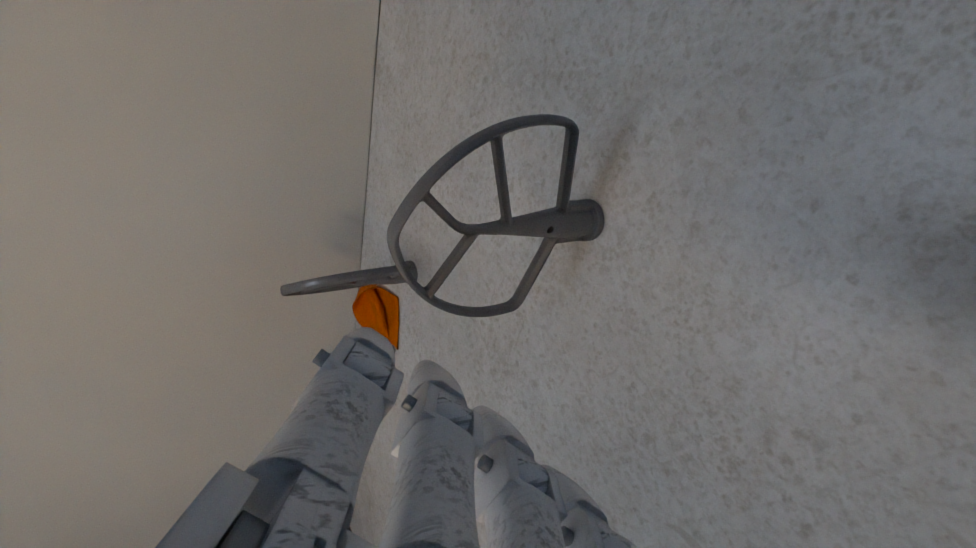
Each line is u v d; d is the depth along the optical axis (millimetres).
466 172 438
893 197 187
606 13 288
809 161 209
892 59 182
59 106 425
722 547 270
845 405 210
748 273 238
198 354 628
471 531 61
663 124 266
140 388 604
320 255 662
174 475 704
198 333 613
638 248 291
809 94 206
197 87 479
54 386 542
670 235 271
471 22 402
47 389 539
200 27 456
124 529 699
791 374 227
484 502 84
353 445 60
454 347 501
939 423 184
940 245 178
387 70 548
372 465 790
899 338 191
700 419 271
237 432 733
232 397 695
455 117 442
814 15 201
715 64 238
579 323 342
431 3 451
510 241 397
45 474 587
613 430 328
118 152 467
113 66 433
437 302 272
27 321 494
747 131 229
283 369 724
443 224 487
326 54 535
